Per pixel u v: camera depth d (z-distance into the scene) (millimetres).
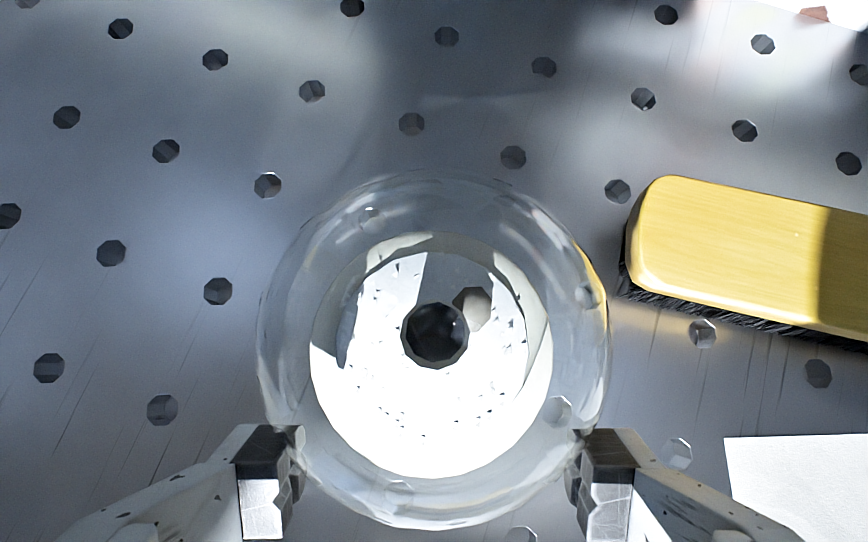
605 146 200
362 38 209
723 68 210
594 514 86
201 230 186
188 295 180
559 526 164
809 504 168
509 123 201
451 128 200
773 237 159
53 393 170
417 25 212
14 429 167
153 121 197
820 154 202
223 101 200
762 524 68
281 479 86
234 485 84
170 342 176
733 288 155
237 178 192
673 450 183
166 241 185
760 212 161
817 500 168
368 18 212
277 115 199
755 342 182
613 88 207
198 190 190
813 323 155
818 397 177
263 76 203
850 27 217
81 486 163
